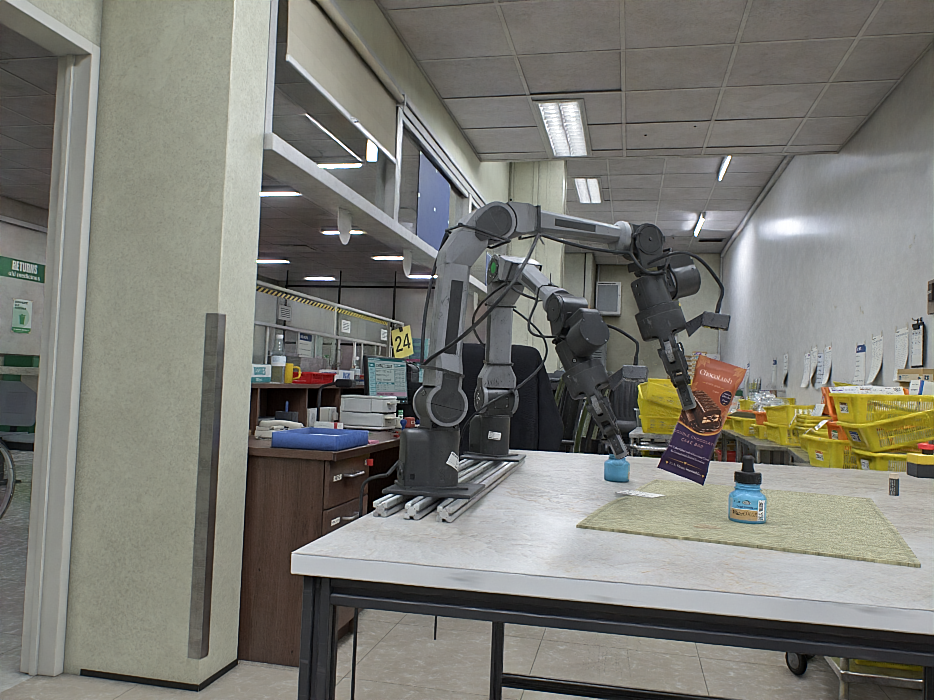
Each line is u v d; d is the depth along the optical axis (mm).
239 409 2589
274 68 2758
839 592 712
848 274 5466
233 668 2590
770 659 2888
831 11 3705
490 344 1645
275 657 2640
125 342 2508
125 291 2517
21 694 2321
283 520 2658
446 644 2911
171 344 2471
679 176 8599
